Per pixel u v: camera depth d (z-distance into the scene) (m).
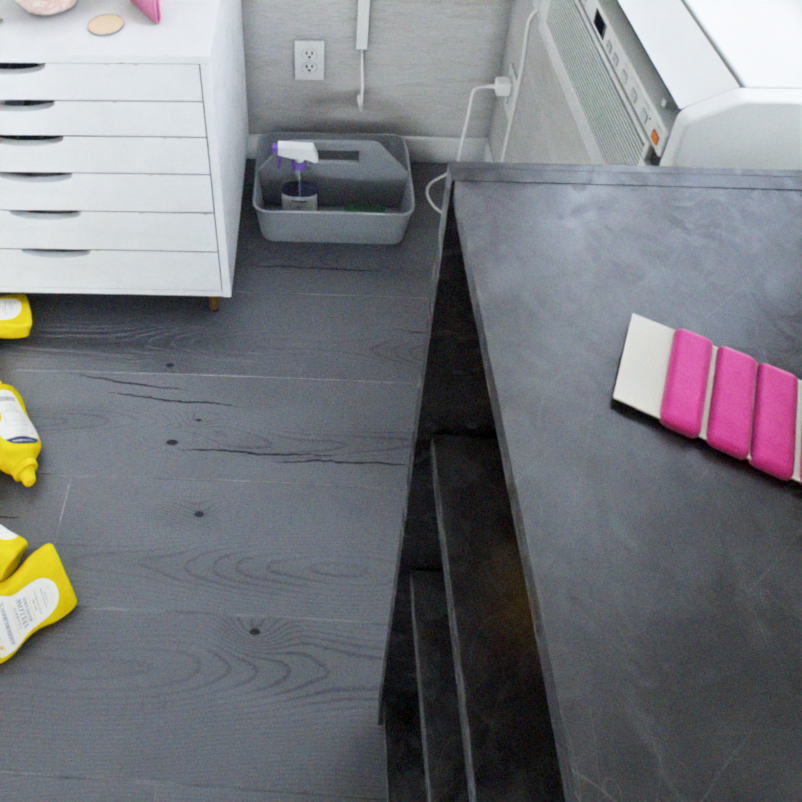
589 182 0.517
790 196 0.503
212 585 1.283
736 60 0.836
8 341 1.648
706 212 0.494
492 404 0.415
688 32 0.893
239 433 1.473
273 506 1.371
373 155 1.794
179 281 1.562
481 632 0.583
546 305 0.444
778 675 0.312
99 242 1.507
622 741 0.298
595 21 1.051
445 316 0.606
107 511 1.377
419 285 1.715
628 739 0.298
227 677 1.189
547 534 0.353
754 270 0.459
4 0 1.383
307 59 1.846
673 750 0.295
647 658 0.317
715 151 0.824
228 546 1.326
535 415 0.395
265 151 1.964
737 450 0.372
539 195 0.509
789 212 0.493
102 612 1.261
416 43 1.807
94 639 1.234
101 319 1.679
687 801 0.284
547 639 0.323
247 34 1.822
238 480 1.407
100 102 1.301
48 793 1.098
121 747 1.133
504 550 0.625
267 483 1.402
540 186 0.516
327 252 1.795
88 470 1.433
